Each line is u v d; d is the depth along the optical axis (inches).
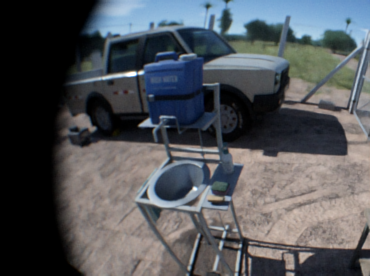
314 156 112.42
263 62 92.02
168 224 46.21
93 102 39.99
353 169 111.75
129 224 35.55
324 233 70.62
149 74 17.57
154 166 62.61
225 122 94.14
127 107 57.72
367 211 47.74
